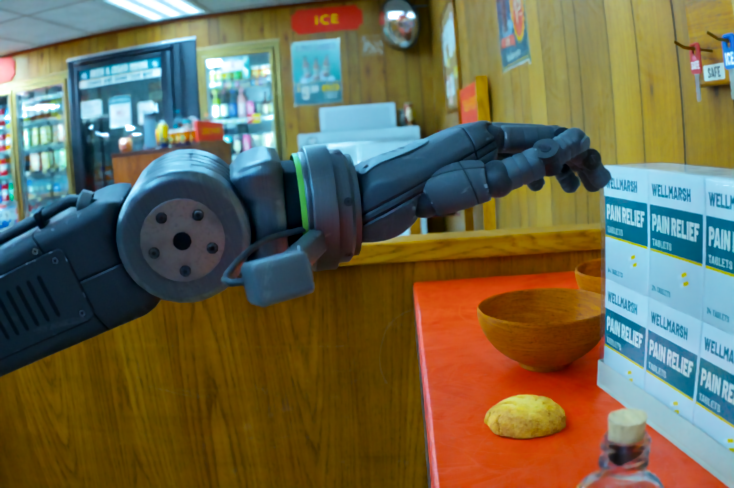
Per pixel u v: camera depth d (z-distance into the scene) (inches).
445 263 36.88
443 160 13.17
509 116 78.98
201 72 226.51
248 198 12.56
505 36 75.32
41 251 12.03
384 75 223.77
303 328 37.88
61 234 12.04
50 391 39.53
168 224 12.07
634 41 33.78
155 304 12.90
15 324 12.29
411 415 38.42
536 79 61.41
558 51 51.58
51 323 12.45
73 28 207.76
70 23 199.62
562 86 51.71
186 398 38.99
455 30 129.29
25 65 228.64
